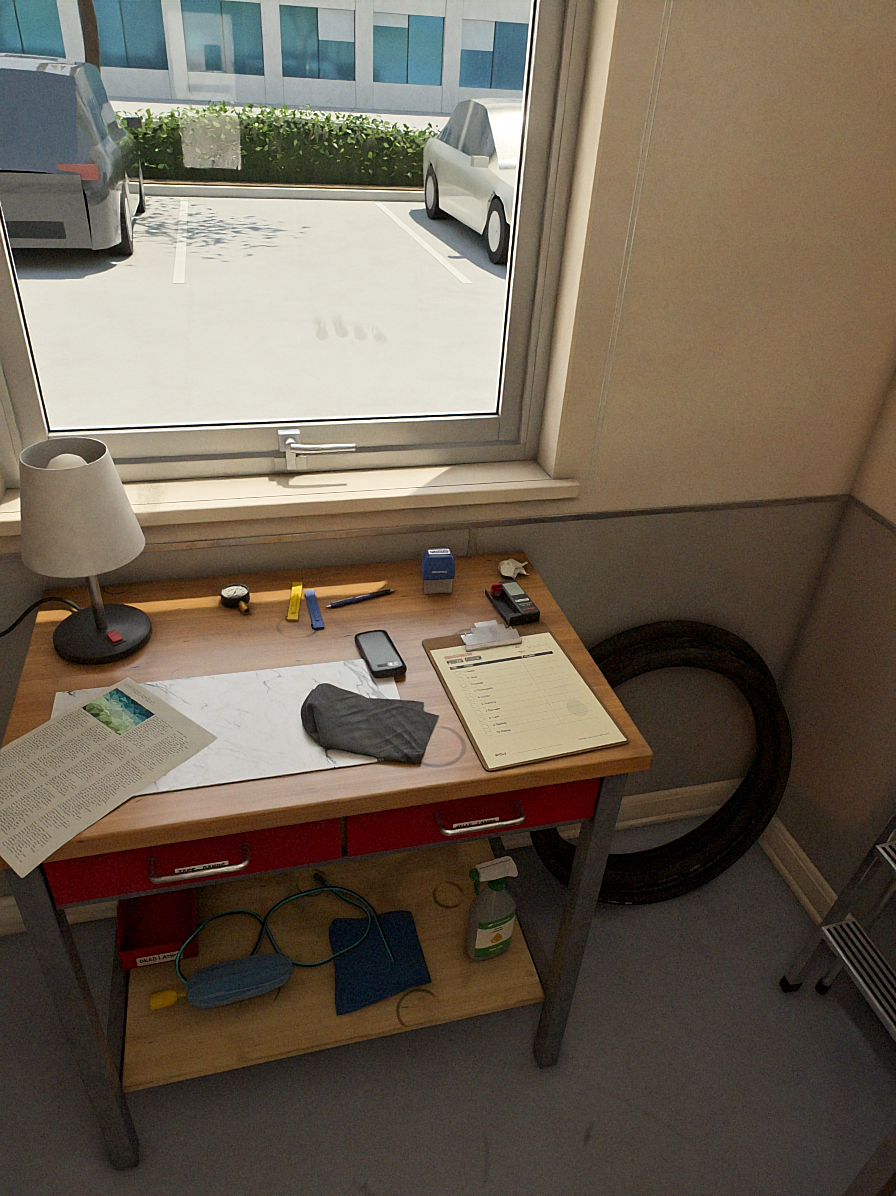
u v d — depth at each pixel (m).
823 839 1.992
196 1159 1.518
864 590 1.783
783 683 2.087
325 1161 1.527
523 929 1.731
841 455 1.737
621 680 1.803
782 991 1.862
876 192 1.434
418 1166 1.529
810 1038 1.774
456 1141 1.568
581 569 1.731
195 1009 1.532
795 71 1.290
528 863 2.121
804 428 1.675
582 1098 1.645
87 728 1.163
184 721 1.187
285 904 1.730
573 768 1.164
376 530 1.554
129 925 1.667
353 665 1.317
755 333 1.527
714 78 1.267
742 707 2.110
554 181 1.378
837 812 1.934
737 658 1.906
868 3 1.262
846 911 1.715
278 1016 1.529
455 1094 1.639
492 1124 1.596
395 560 1.604
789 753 1.984
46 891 1.072
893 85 1.340
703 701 2.059
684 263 1.419
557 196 1.392
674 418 1.585
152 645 1.337
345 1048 1.702
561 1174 1.531
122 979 1.591
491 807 1.200
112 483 1.183
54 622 1.374
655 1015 1.798
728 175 1.354
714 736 2.146
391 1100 1.623
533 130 1.340
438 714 1.235
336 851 1.170
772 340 1.544
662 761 2.150
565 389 1.494
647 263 1.402
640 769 1.202
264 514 1.450
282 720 1.201
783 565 1.869
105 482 1.169
